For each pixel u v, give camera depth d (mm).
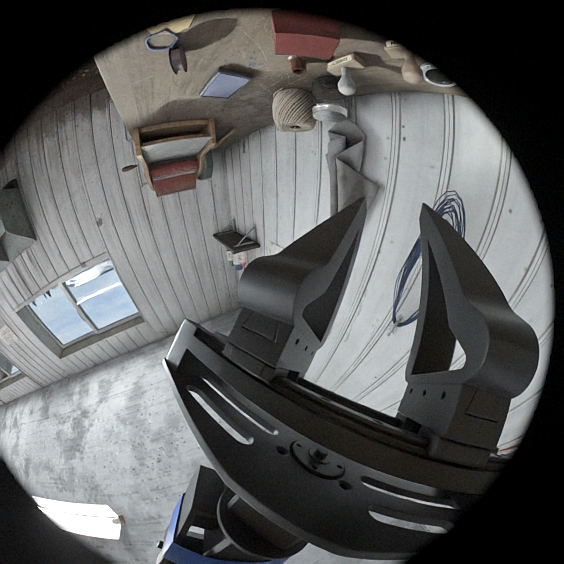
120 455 613
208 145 384
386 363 424
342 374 657
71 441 532
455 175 102
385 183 249
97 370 1130
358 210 54
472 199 94
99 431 701
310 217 518
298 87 153
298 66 77
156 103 150
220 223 1148
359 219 58
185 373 63
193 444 781
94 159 431
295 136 374
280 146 453
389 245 316
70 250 634
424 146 122
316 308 74
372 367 485
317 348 70
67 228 552
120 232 802
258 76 122
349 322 534
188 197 917
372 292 414
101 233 725
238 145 654
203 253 1225
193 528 333
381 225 309
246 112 288
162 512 378
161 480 555
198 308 1505
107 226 728
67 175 374
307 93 164
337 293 68
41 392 731
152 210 845
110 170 539
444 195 144
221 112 272
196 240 1135
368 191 285
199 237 1133
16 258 333
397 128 140
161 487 517
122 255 892
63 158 289
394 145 173
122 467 548
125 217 769
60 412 680
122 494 390
